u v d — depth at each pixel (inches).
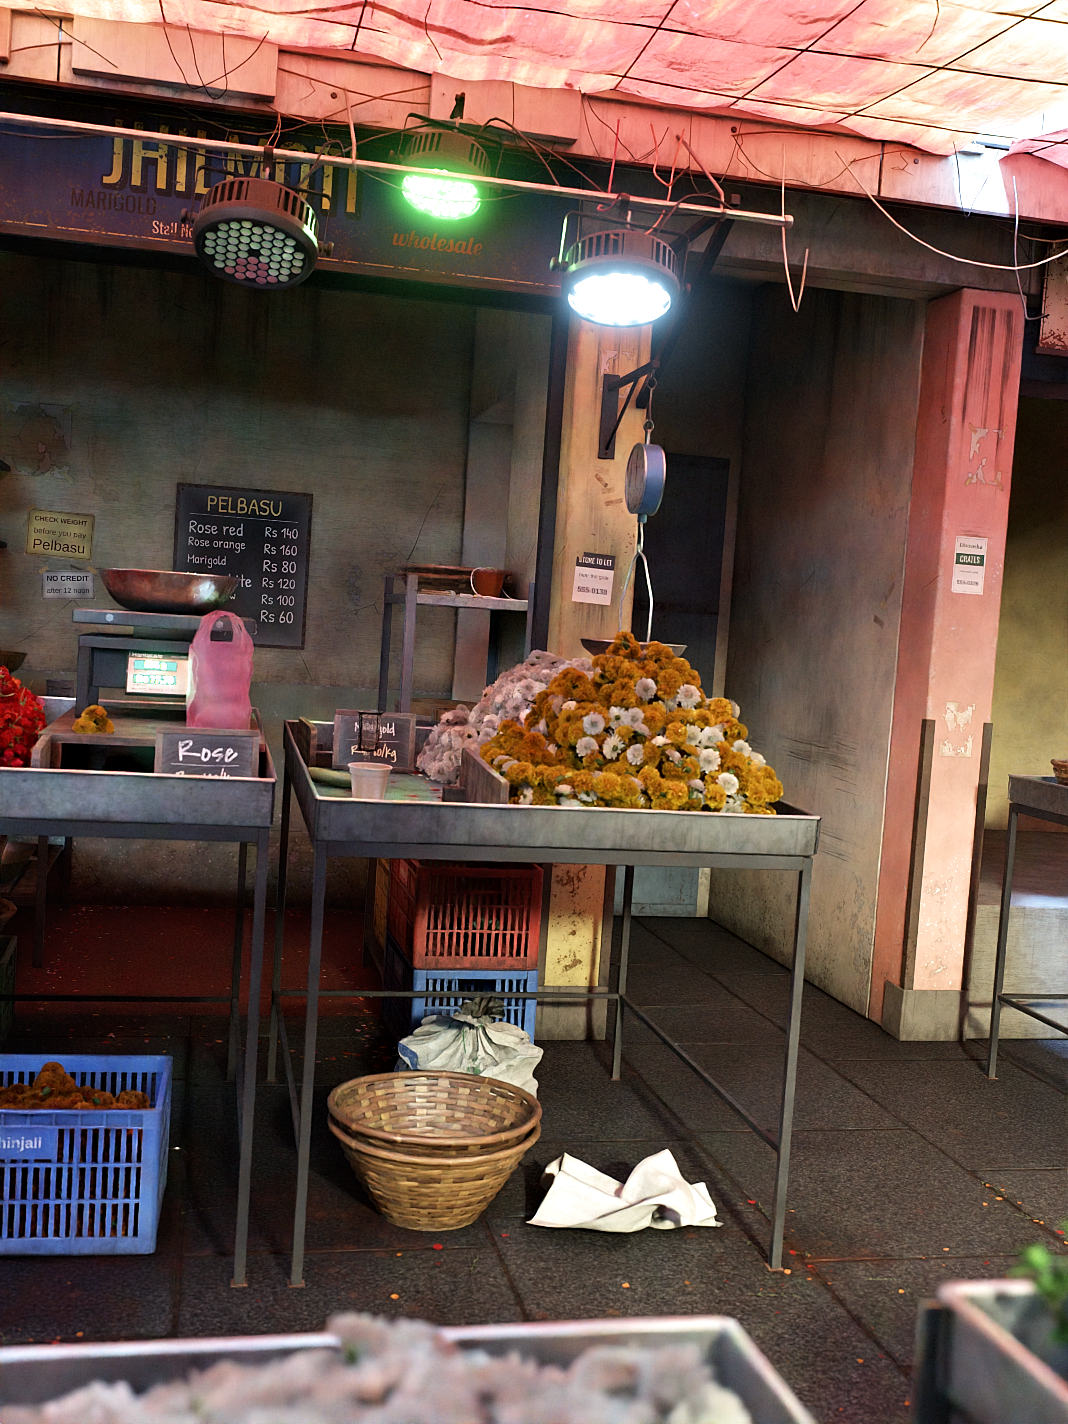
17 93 155.84
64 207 157.70
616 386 169.52
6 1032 162.15
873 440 204.68
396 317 241.10
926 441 189.31
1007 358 183.98
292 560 239.93
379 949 197.16
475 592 185.58
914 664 189.40
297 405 238.77
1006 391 184.29
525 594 193.72
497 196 148.19
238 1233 108.23
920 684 187.53
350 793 128.98
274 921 234.11
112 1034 168.02
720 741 117.56
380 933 199.35
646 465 153.86
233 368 236.17
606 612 175.34
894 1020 189.34
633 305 139.24
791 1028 116.06
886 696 196.73
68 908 233.27
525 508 196.55
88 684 129.74
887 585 198.13
